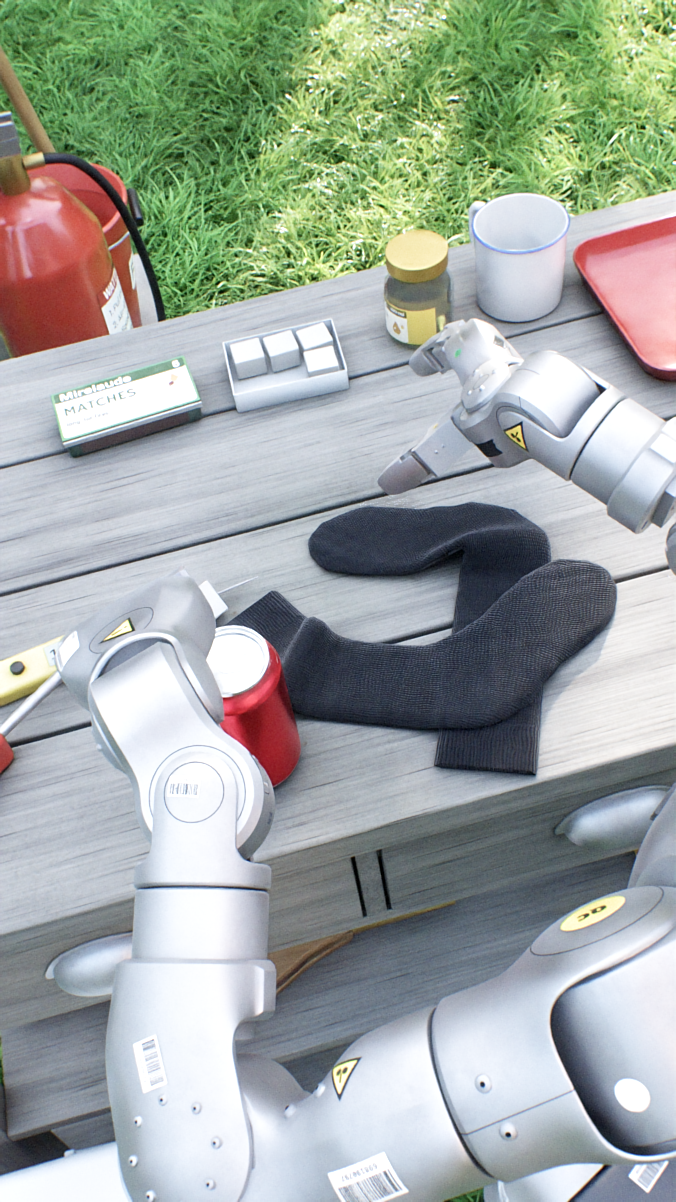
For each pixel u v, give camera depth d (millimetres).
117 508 1027
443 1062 427
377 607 929
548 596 898
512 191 2515
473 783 826
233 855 500
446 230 2510
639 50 2730
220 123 2841
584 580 909
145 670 524
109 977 890
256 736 778
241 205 2642
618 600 906
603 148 2612
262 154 2672
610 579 909
